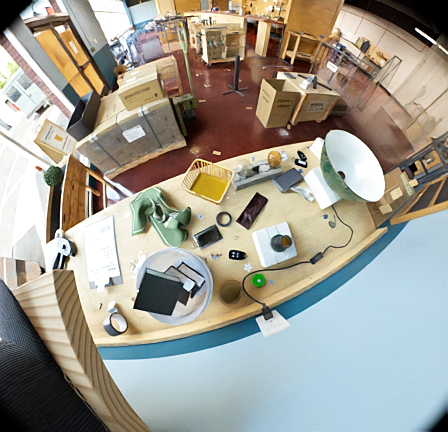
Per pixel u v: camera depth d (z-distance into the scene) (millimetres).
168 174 1608
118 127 1063
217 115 1838
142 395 147
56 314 61
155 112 1114
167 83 2160
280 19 2052
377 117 2102
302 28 1611
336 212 550
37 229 1473
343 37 2703
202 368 225
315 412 68
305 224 545
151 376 209
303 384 117
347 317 203
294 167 605
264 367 184
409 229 321
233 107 1885
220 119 1814
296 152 626
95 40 1163
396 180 680
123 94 842
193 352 297
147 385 178
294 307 360
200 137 1732
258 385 146
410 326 84
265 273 506
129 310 470
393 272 218
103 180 1382
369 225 541
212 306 481
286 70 2348
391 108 2430
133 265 513
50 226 743
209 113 1852
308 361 156
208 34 1623
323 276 431
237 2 2495
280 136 1740
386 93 2835
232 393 143
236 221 544
